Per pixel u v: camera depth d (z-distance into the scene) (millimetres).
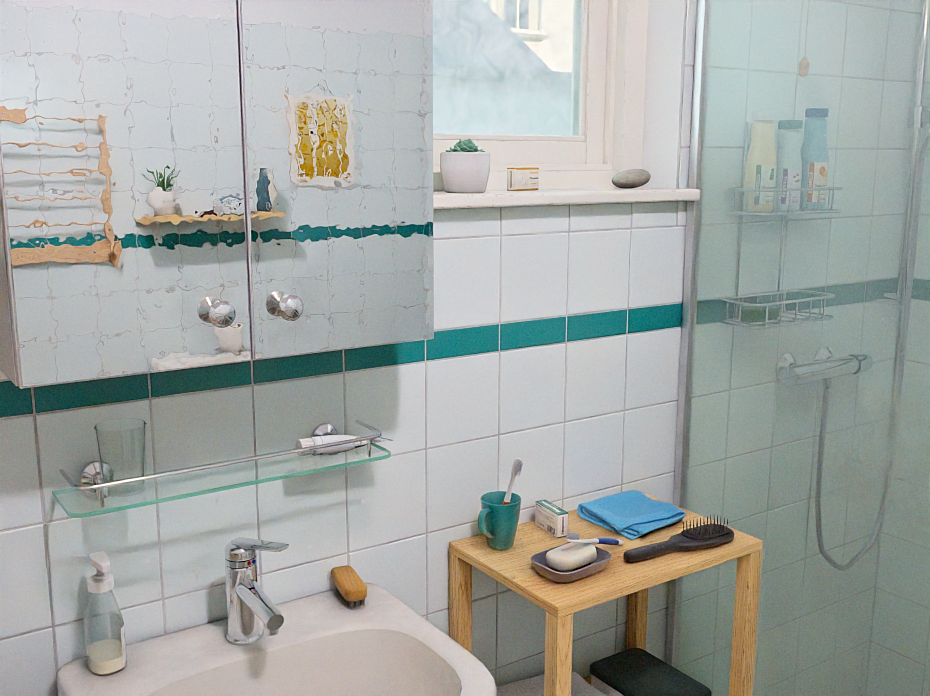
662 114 1874
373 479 1580
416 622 1450
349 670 1436
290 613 1476
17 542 1282
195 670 1315
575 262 1745
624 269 1815
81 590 1341
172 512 1396
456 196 1544
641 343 1873
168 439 1374
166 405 1365
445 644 1385
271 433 1463
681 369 1933
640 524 1717
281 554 1507
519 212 1656
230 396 1416
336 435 1452
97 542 1342
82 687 1270
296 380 1473
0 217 1085
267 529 1486
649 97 1897
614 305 1816
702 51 1802
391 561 1627
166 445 1374
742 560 1697
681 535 1667
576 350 1781
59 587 1323
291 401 1473
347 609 1490
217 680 1332
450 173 1590
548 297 1723
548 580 1529
